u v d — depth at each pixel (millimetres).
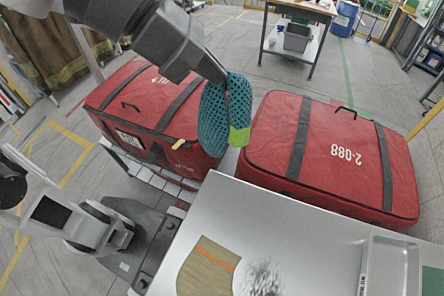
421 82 2410
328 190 487
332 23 3114
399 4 2359
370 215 454
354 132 600
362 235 290
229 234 304
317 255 277
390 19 2746
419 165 572
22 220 298
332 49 2724
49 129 1659
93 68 780
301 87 2000
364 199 464
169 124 626
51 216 397
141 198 1248
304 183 501
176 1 3742
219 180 365
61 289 817
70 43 649
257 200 340
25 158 316
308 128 611
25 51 491
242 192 350
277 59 2371
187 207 1220
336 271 258
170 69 171
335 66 2360
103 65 2415
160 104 681
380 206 447
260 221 317
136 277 789
